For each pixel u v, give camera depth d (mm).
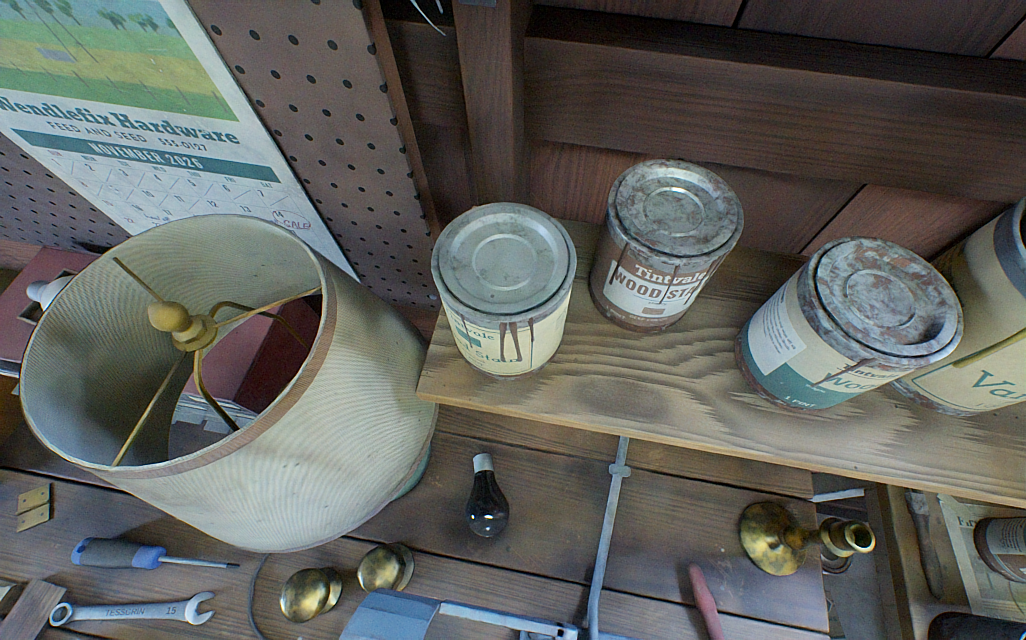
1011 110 307
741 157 379
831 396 289
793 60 313
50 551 572
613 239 285
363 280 532
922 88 304
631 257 278
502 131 344
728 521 602
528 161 461
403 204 390
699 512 607
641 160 455
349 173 366
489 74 304
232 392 480
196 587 557
